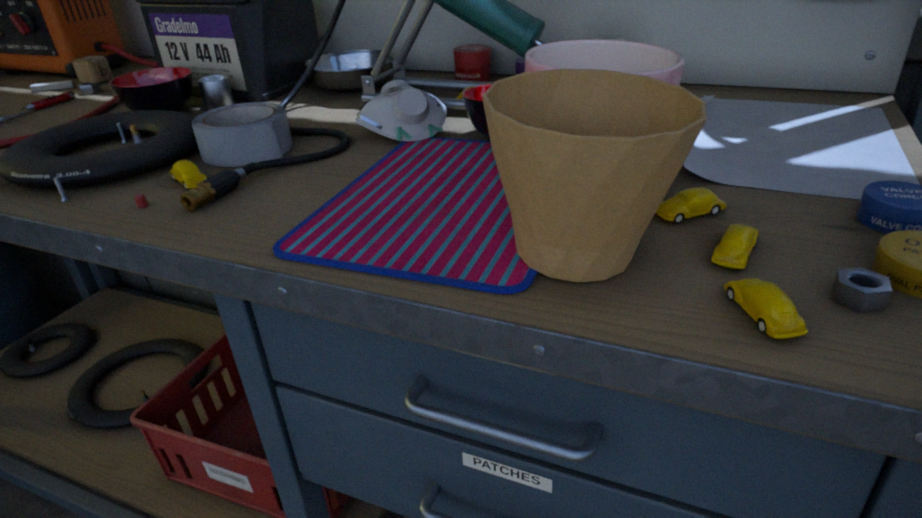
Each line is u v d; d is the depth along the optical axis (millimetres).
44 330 1574
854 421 337
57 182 625
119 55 1203
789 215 519
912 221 470
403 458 623
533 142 369
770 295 382
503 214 542
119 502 1380
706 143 664
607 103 479
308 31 993
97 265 1763
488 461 567
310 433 673
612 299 425
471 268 465
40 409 1350
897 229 476
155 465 1192
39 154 684
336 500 1051
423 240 508
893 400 329
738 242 446
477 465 577
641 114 466
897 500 401
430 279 455
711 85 875
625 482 507
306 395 641
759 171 599
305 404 647
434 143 715
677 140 363
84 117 880
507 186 426
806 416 348
